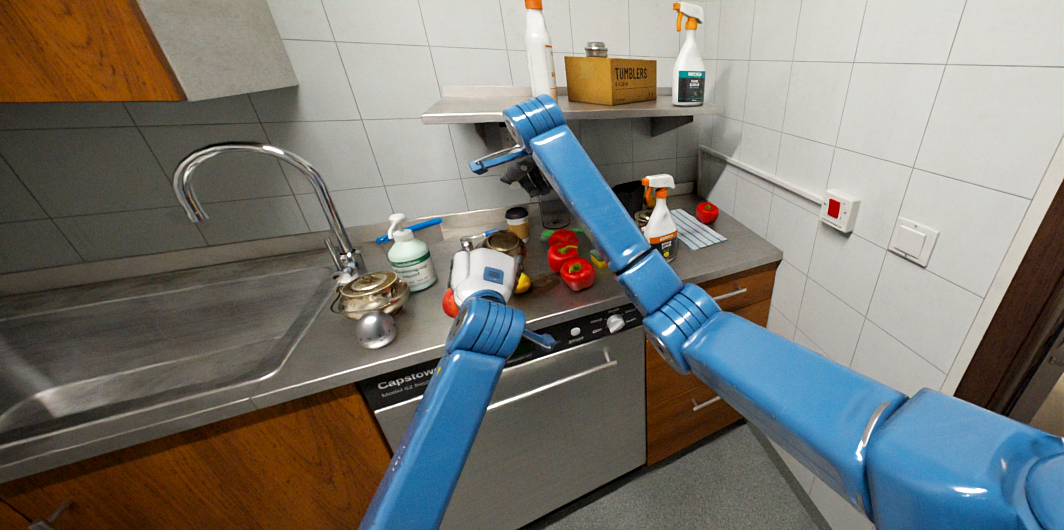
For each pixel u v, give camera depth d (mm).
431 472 399
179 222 858
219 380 595
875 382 315
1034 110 526
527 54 823
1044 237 526
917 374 758
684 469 1305
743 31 1104
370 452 718
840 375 333
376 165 998
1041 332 585
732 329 452
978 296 631
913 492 225
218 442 586
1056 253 517
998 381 610
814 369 350
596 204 554
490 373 459
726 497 1226
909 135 696
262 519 667
